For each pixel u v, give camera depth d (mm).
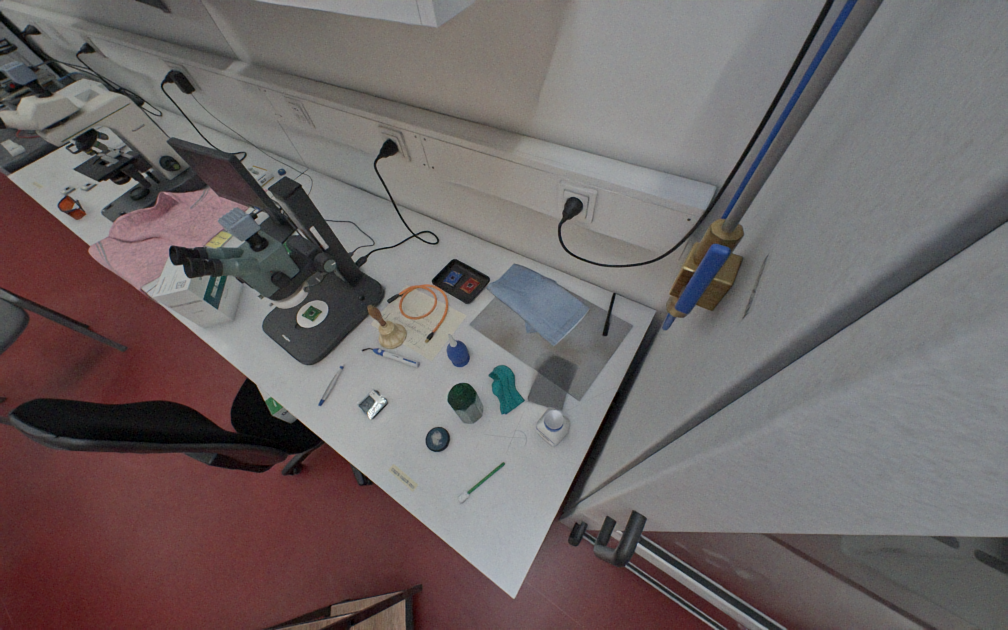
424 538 1373
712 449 141
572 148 708
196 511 1518
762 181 199
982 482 77
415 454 814
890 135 116
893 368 69
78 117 1166
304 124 1079
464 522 730
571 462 769
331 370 955
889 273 85
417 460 806
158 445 762
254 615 1302
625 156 665
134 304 2220
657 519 297
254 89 1093
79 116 1168
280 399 926
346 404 898
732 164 573
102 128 1662
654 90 554
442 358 938
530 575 1275
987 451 70
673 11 470
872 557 325
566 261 1006
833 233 122
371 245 1146
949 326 60
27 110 1084
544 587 1253
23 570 1469
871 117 142
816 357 97
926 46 123
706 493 181
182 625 1309
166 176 1421
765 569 520
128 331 2106
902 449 83
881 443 85
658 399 331
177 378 1891
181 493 1566
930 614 302
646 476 231
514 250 1110
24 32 1839
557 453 781
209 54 1201
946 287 65
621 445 447
